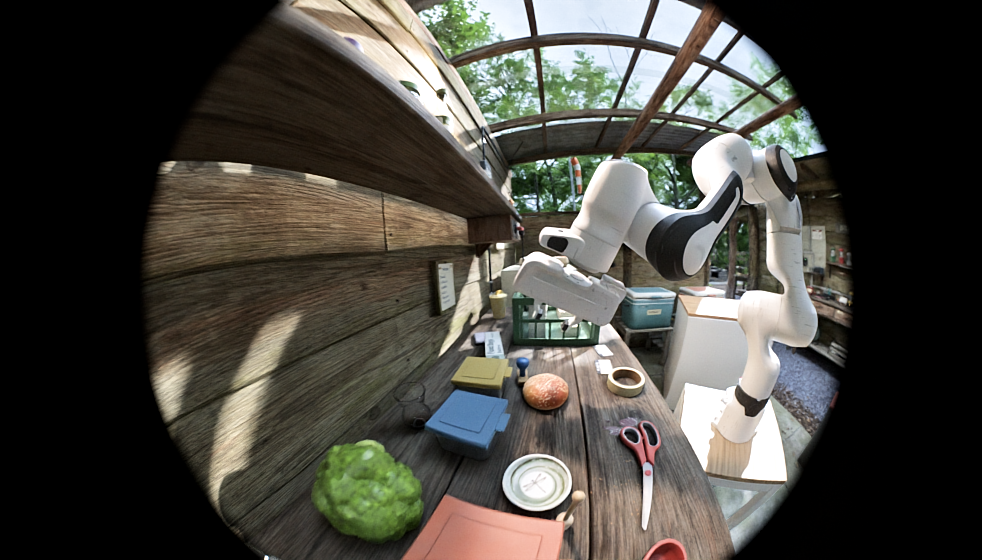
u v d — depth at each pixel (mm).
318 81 64
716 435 239
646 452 203
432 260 647
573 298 344
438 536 88
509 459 258
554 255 2201
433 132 196
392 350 448
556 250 301
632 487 158
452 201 541
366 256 381
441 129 206
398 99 126
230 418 72
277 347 179
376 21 167
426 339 596
